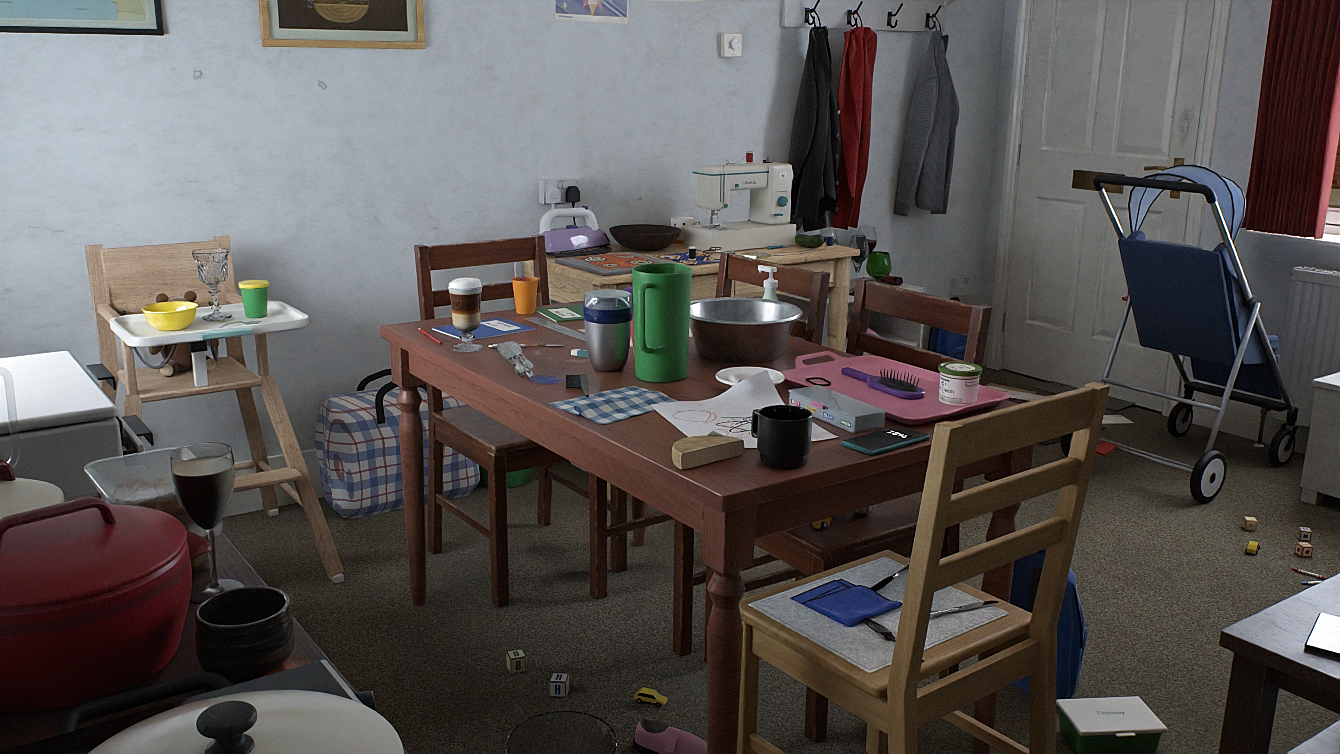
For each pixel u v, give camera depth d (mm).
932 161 4943
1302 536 3565
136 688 1070
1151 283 3996
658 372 2419
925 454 2062
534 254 3380
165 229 3364
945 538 2579
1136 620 3046
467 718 2556
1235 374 3847
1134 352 4904
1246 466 4225
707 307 2755
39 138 3129
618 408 2229
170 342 2691
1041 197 5177
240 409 3456
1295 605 2136
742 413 2223
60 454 1741
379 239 3744
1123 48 4748
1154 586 3246
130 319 2877
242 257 3507
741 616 2093
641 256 3884
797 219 4665
